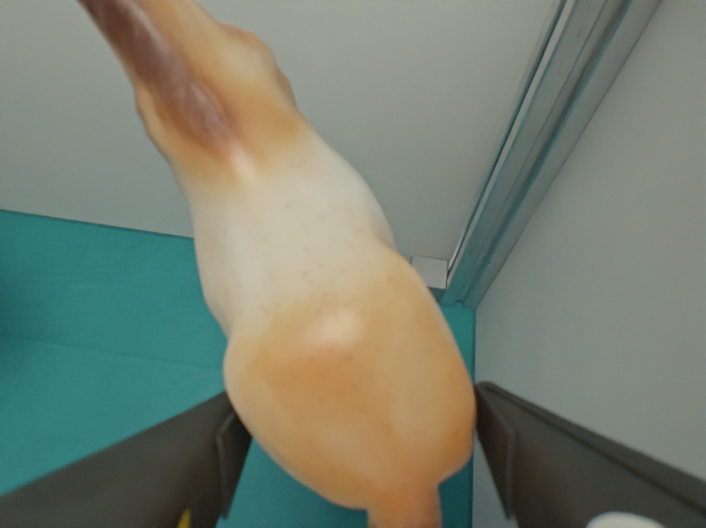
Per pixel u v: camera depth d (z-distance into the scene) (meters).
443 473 0.103
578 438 0.088
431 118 0.366
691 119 0.198
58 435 0.449
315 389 0.093
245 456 0.113
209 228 0.113
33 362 0.483
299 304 0.096
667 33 0.226
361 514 0.426
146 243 0.561
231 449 0.101
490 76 0.328
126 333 0.503
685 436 0.174
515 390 0.364
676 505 0.066
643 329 0.210
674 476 0.074
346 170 0.118
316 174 0.110
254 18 0.318
